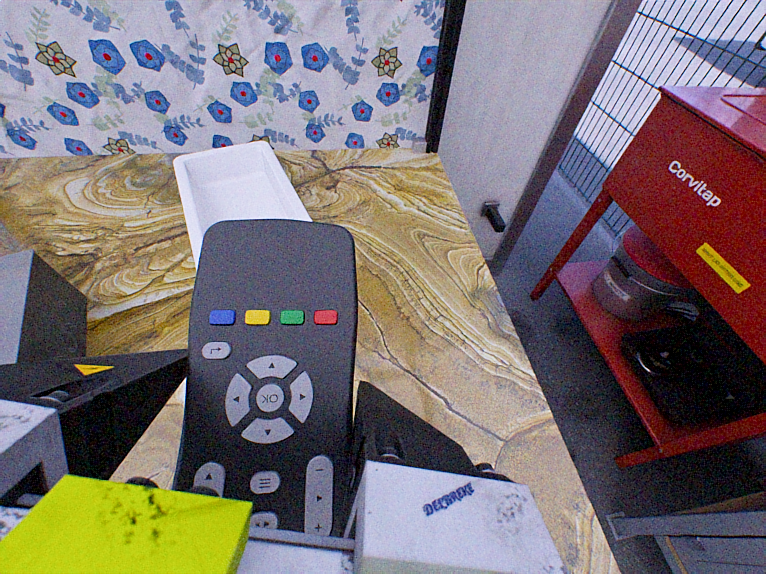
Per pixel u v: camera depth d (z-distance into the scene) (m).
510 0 0.718
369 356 0.436
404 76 0.653
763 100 0.789
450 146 0.985
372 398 0.122
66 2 0.494
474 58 0.801
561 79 0.876
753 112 0.733
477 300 0.506
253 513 0.108
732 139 0.667
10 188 0.601
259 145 0.622
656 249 1.041
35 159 0.662
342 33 0.581
